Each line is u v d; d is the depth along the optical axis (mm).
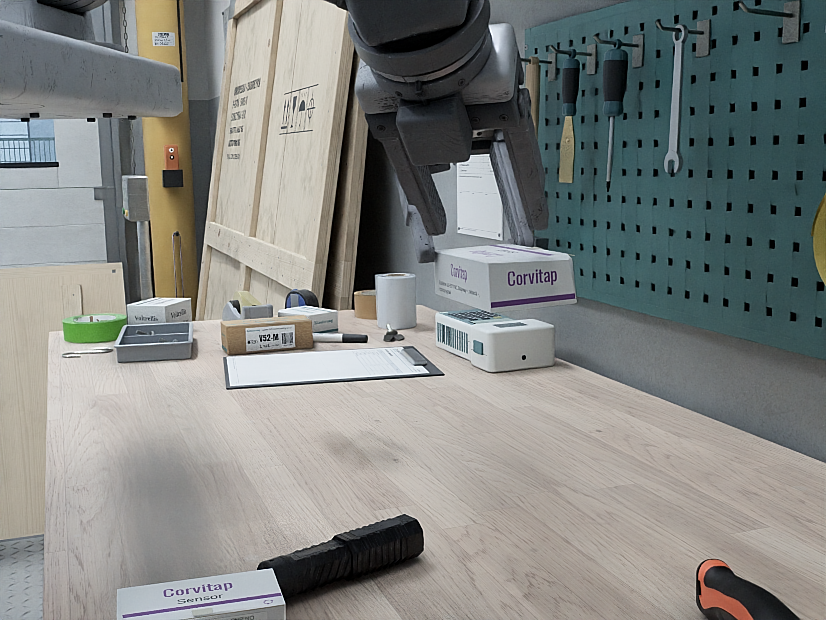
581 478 999
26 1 813
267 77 3026
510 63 490
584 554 811
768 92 1071
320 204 2303
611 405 1283
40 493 3142
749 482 978
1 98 631
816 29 998
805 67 1046
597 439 1133
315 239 2317
